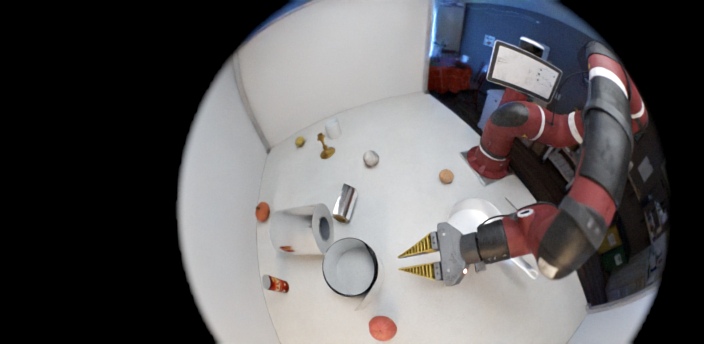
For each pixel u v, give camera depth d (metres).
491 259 0.292
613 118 0.069
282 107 0.649
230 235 0.307
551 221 0.169
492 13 1.131
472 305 0.479
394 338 0.414
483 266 0.394
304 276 0.477
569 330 0.379
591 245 0.116
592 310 0.365
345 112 0.965
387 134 0.836
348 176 0.693
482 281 0.519
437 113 0.965
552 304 0.459
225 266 0.220
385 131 0.849
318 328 0.391
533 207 0.271
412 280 0.514
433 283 0.513
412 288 0.501
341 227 0.582
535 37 0.994
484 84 2.679
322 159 0.742
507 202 0.674
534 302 0.472
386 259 0.541
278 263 0.480
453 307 0.475
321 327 0.396
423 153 0.775
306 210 0.430
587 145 0.117
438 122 0.912
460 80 2.005
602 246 1.264
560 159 1.823
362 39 0.562
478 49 2.154
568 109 1.417
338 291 0.391
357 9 0.322
